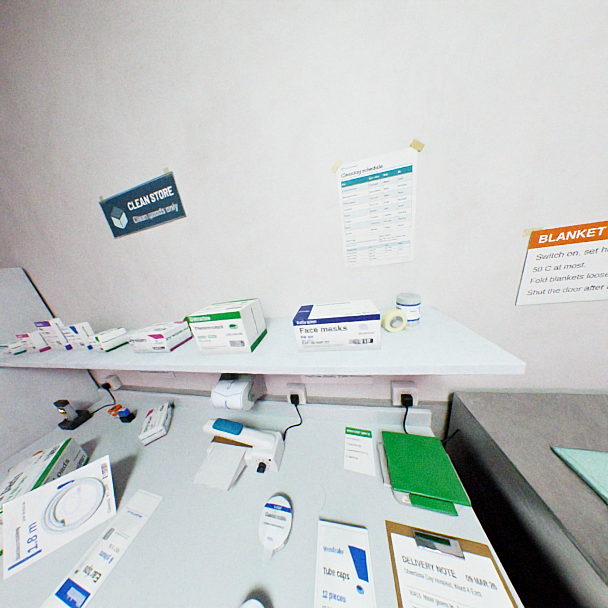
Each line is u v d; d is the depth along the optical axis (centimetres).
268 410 78.2
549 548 29.9
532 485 32.5
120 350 57.4
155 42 44.1
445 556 36.0
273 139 45.9
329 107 41.2
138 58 46.1
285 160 47.0
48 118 57.7
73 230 72.2
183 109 48.0
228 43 41.1
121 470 64.9
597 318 43.3
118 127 53.6
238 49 41.1
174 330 50.9
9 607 38.1
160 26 42.7
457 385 57.8
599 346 45.2
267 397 79.1
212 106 46.3
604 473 31.5
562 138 34.7
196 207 56.9
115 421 90.1
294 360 35.5
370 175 43.9
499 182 39.1
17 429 81.3
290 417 76.6
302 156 45.8
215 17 40.0
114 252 71.1
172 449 70.3
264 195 51.2
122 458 69.6
